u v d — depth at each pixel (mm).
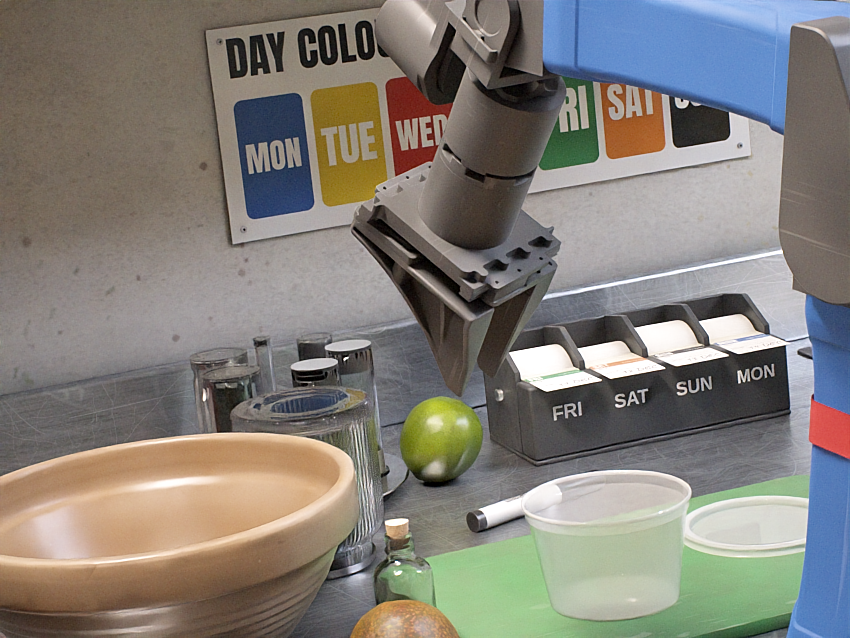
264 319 1923
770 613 1355
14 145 1807
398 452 1871
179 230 1878
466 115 1116
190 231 1882
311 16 1891
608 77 1022
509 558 1518
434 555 1577
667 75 989
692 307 1926
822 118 886
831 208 893
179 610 1266
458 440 1730
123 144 1845
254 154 1889
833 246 897
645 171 2050
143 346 1882
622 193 2049
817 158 893
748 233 2113
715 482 1682
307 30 1890
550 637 1354
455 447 1730
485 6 1065
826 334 930
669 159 2059
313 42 1894
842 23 888
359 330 1938
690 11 968
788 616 1354
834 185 889
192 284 1891
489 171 1127
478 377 1991
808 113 892
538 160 1139
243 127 1881
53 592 1250
